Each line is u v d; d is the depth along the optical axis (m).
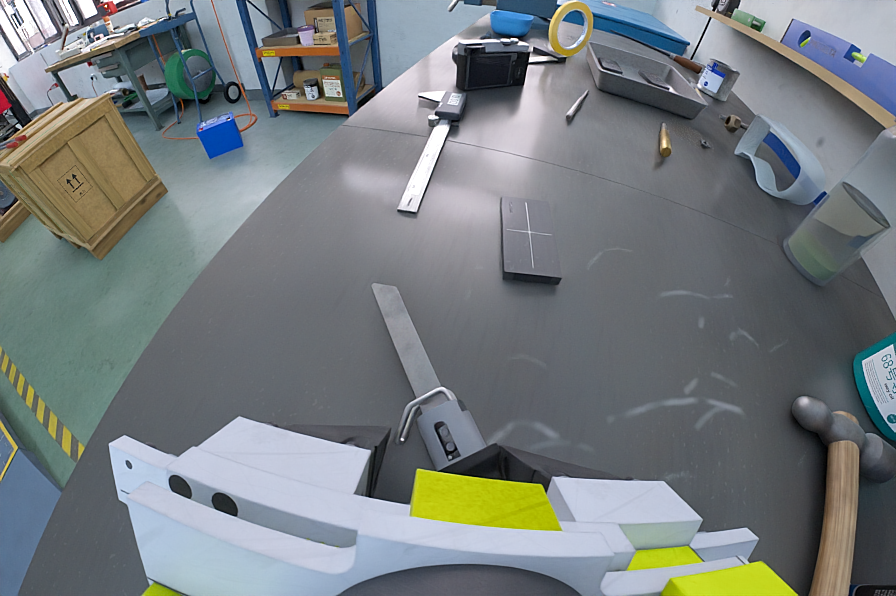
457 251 0.224
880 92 0.187
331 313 0.192
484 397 0.167
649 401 0.166
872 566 0.092
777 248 0.253
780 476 0.136
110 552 0.104
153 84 2.476
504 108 0.363
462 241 0.229
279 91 2.071
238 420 0.081
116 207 1.311
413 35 1.804
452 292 0.204
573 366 0.178
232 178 1.666
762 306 0.209
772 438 0.149
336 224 0.236
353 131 0.319
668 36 0.781
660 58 0.677
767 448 0.146
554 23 0.477
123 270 1.267
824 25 0.289
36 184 0.863
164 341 0.175
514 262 0.209
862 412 0.153
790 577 0.103
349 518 0.056
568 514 0.070
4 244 1.395
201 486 0.053
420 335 0.186
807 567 0.103
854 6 0.219
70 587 0.088
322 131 1.955
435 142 0.296
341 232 0.231
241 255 0.217
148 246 1.358
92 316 1.111
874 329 0.200
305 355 0.176
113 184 1.260
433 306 0.198
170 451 0.139
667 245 0.240
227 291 0.199
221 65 2.259
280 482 0.061
